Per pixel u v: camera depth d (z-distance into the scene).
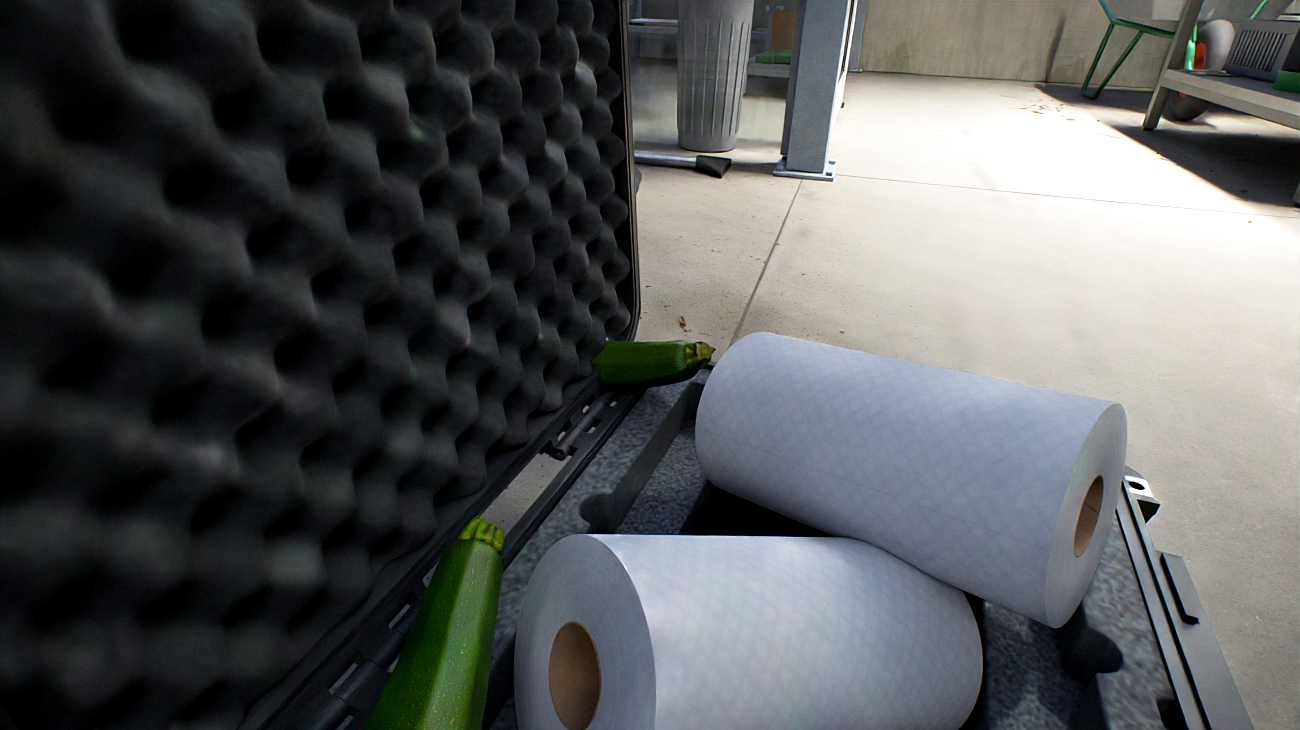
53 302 0.203
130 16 0.224
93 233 0.214
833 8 1.662
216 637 0.272
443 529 0.399
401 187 0.338
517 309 0.458
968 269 1.265
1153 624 0.383
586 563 0.318
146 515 0.248
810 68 1.733
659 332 0.992
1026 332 1.033
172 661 0.258
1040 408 0.361
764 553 0.352
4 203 0.202
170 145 0.230
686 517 0.511
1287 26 2.159
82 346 0.219
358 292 0.321
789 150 1.835
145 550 0.242
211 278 0.248
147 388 0.236
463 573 0.349
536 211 0.453
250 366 0.269
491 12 0.385
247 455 0.286
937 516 0.368
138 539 0.243
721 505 0.600
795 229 1.441
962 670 0.381
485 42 0.375
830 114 1.768
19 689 0.210
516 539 0.421
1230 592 0.587
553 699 0.323
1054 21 4.047
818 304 1.100
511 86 0.404
